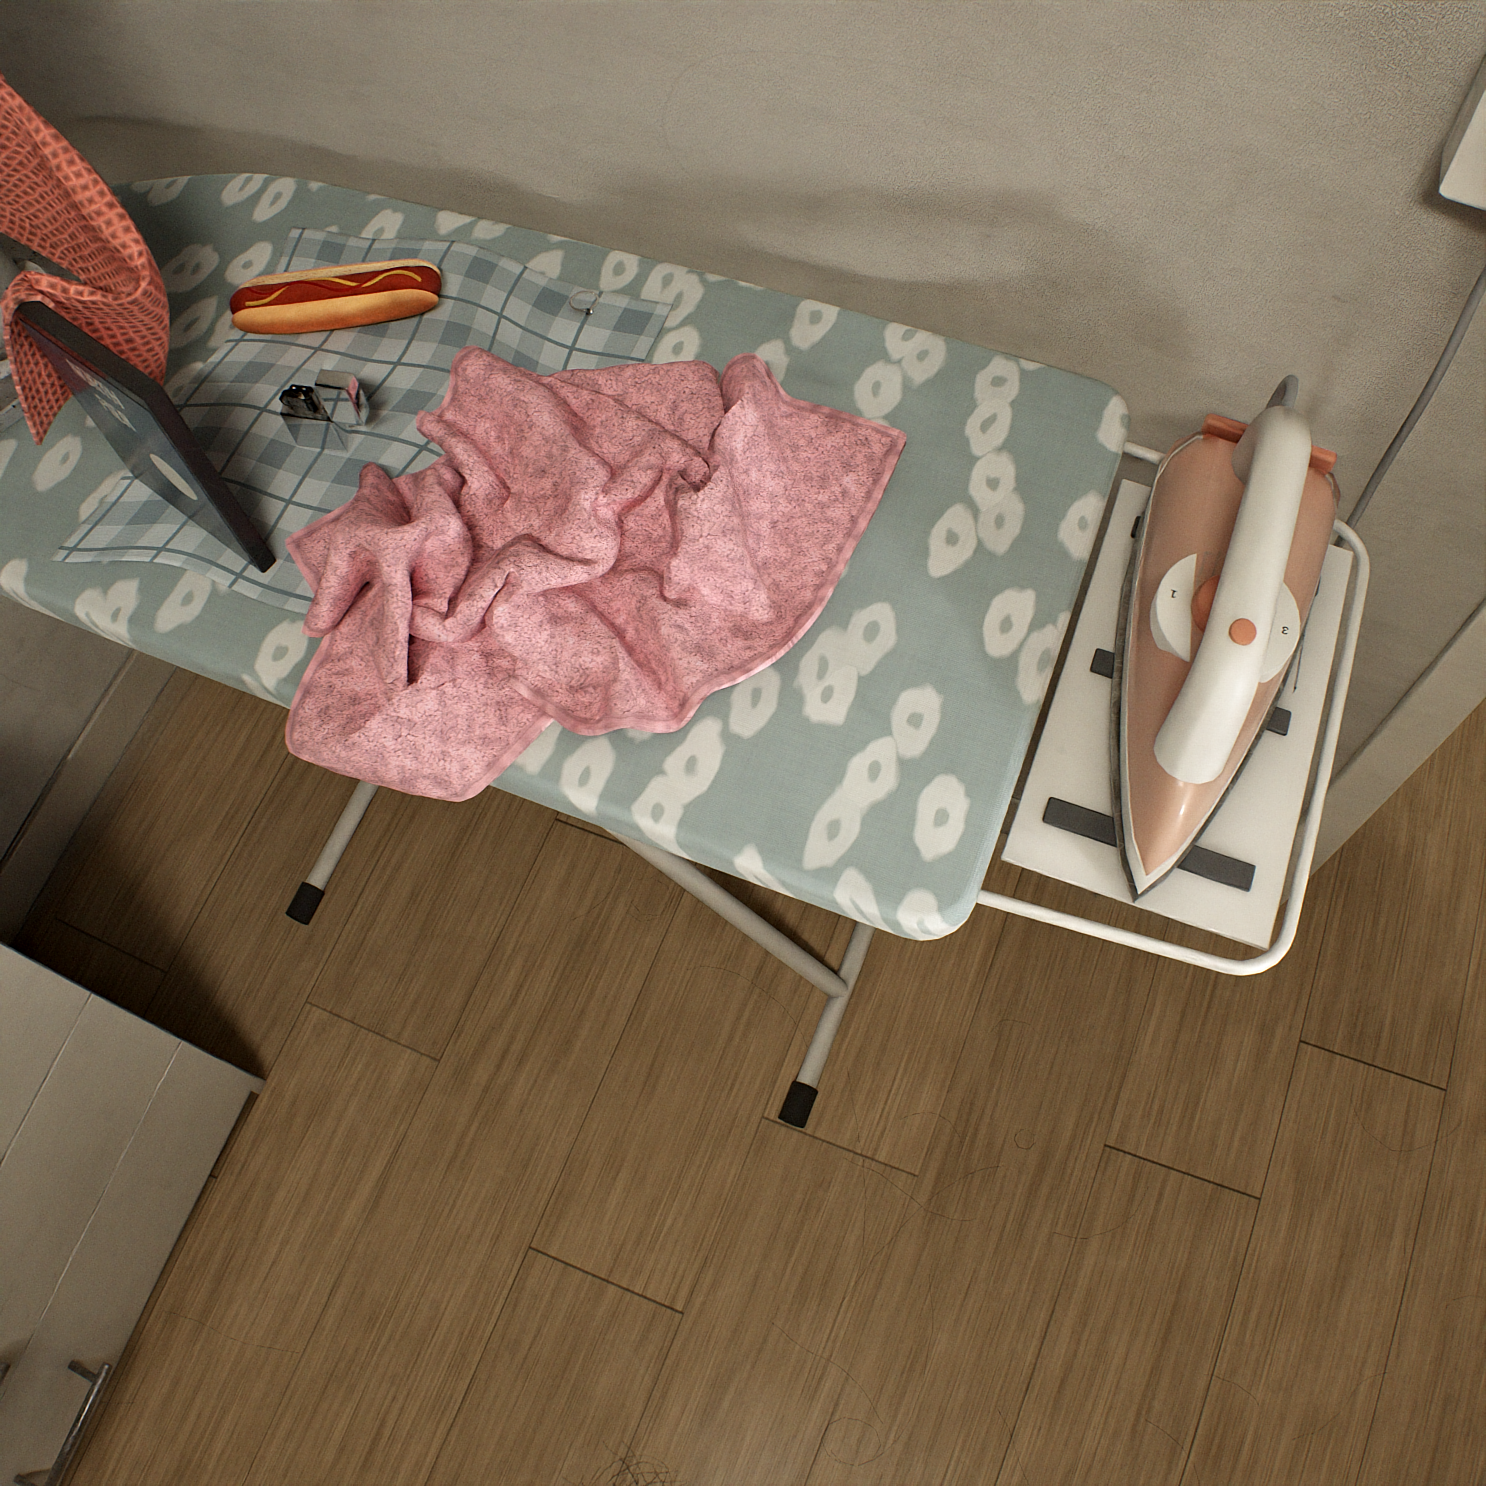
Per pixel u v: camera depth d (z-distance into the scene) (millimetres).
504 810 1667
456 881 1627
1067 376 830
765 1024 1534
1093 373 901
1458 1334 1334
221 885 1636
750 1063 1514
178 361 871
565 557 747
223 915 1618
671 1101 1498
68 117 1070
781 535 778
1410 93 622
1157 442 936
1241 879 694
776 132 820
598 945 1584
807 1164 1460
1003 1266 1401
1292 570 700
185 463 684
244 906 1623
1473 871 1573
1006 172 778
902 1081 1497
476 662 741
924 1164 1454
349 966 1583
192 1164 1364
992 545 775
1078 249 810
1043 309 867
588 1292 1407
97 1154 1180
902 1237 1420
